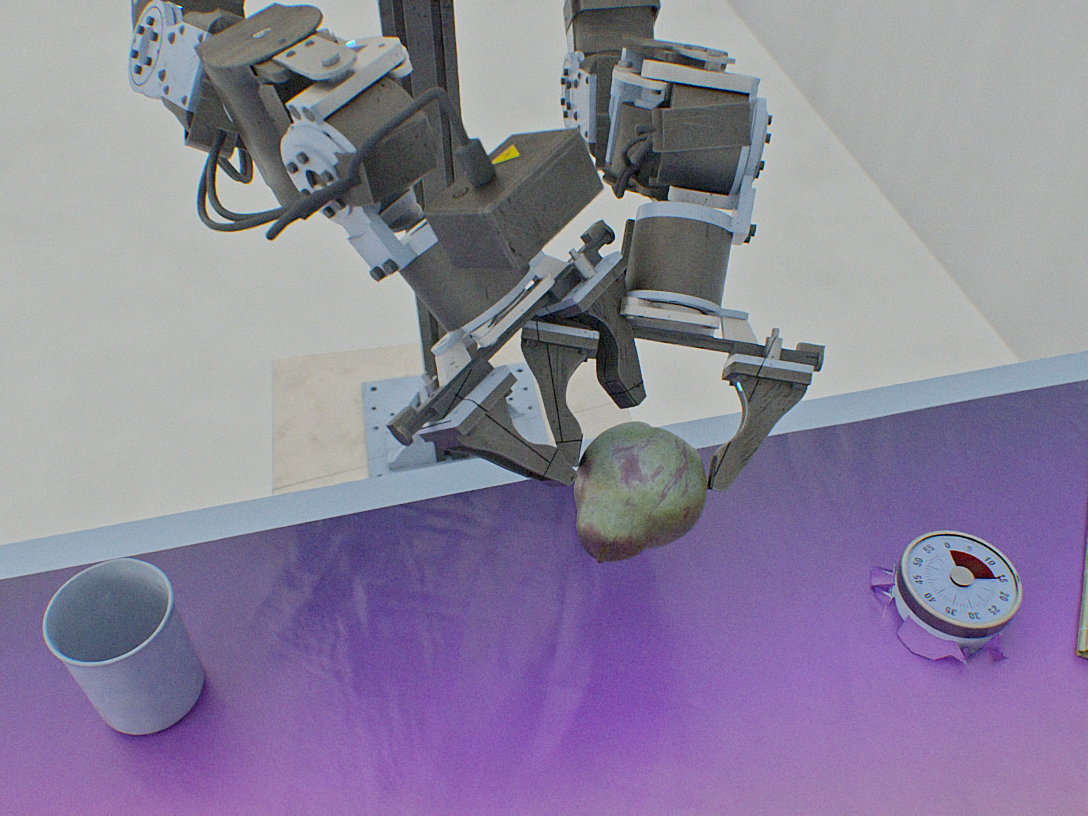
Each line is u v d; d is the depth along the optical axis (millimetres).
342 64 468
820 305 2174
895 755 642
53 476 1829
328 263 2257
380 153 470
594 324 561
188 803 617
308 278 2220
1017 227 1992
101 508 1780
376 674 676
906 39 2249
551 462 531
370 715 656
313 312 2143
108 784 624
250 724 652
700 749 643
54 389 1979
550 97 2763
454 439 502
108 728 649
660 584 727
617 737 648
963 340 2101
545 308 557
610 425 1278
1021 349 2047
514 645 692
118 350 2056
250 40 525
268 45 513
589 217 2388
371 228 484
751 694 669
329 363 1351
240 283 2206
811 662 686
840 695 670
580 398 1311
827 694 670
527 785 626
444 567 735
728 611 712
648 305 559
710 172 564
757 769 634
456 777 629
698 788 626
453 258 460
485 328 505
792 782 629
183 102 571
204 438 1894
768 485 791
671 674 678
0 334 2087
